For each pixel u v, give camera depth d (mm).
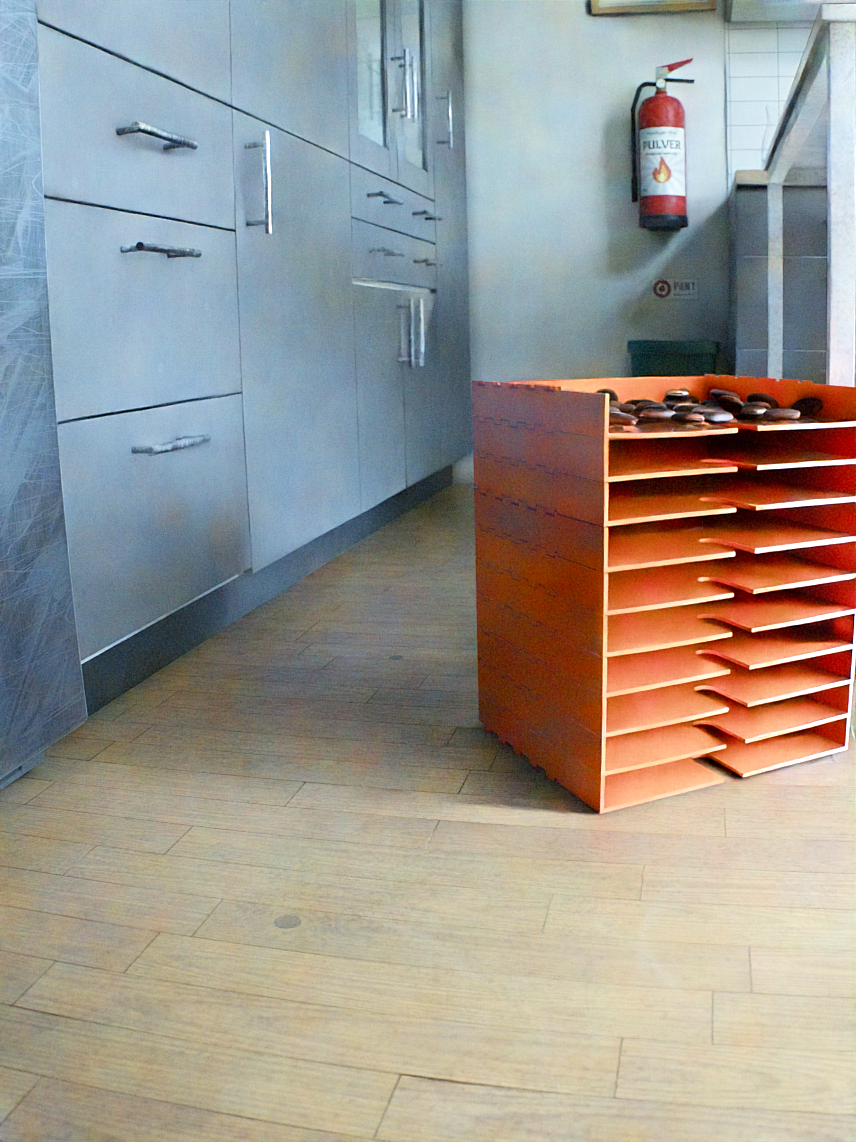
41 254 1039
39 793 1134
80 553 1232
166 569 1451
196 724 1349
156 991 772
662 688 1175
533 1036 718
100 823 1061
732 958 802
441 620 1826
